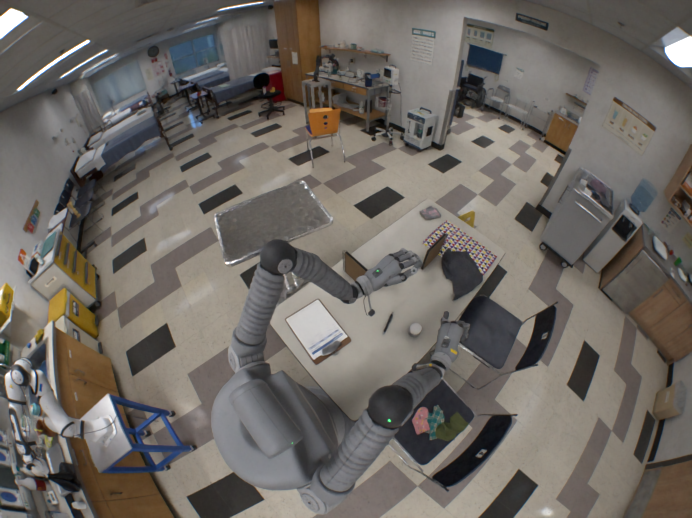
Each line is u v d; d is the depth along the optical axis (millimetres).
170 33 4798
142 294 2260
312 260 798
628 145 1457
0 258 884
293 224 1542
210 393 1692
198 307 2189
